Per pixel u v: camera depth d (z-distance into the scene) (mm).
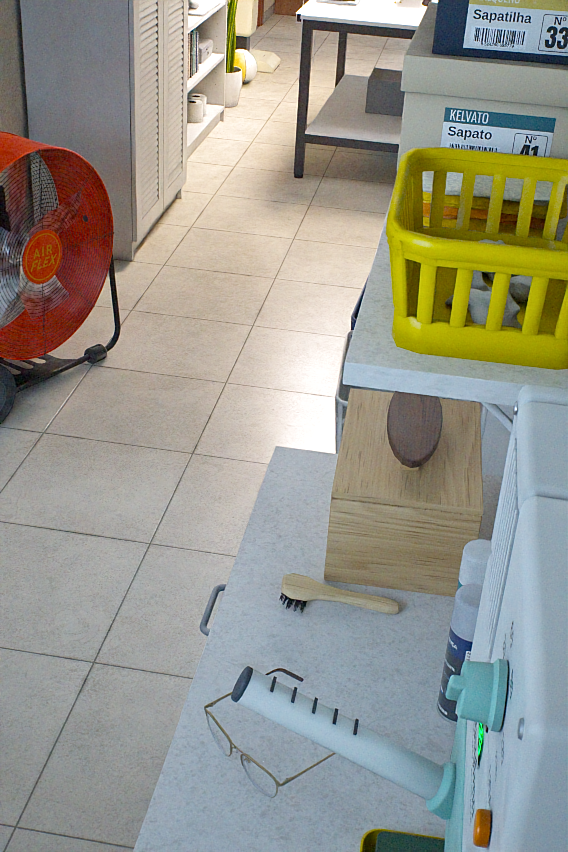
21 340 3556
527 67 1092
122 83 4110
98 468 3135
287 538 1546
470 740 697
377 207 5185
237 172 5517
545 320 855
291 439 3331
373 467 1452
